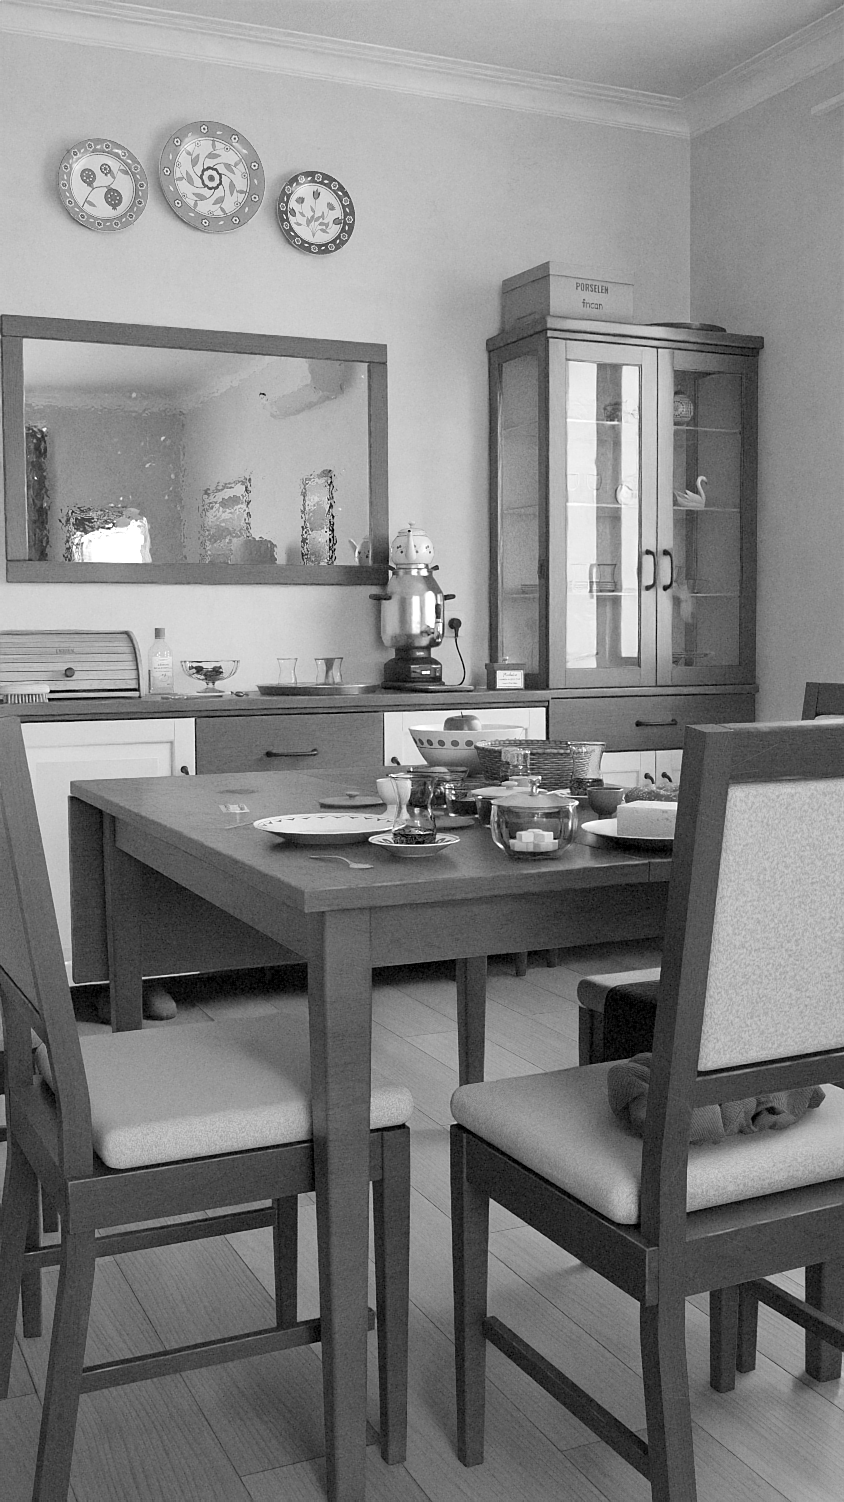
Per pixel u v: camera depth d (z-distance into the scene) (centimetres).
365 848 183.8
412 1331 215.4
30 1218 212.0
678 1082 140.2
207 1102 171.9
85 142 407.3
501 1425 189.3
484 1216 177.4
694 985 138.4
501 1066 348.5
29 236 405.9
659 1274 142.6
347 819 200.5
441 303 458.7
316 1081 167.4
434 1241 247.7
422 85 449.2
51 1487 163.0
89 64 409.1
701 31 422.4
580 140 474.9
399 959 168.0
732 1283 146.9
